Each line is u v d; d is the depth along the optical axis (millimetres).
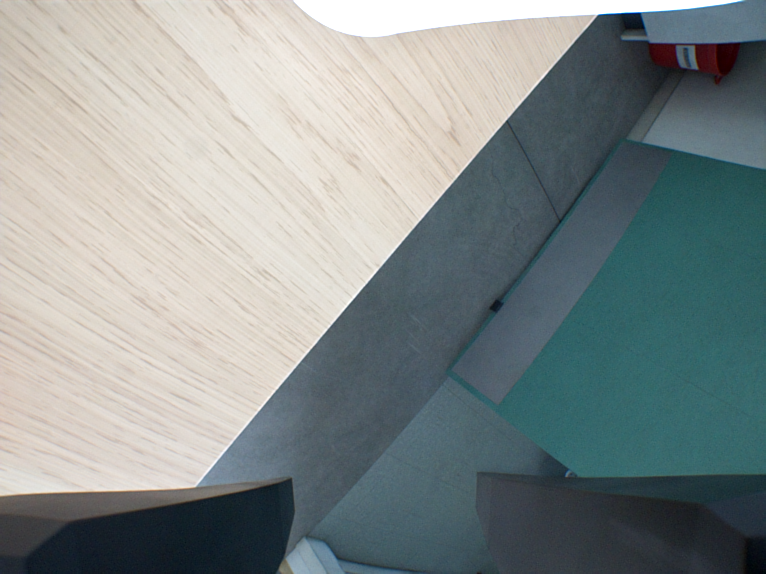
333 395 1286
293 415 1238
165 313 221
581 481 67
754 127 1257
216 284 231
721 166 1220
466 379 1407
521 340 1366
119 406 223
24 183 163
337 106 229
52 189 171
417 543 1859
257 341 256
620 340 1166
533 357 1308
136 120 181
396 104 246
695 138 1394
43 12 144
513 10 133
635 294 1208
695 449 885
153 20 167
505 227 1403
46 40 148
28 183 164
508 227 1410
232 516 70
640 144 1482
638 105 1579
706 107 1428
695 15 1092
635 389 1065
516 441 1942
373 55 228
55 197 173
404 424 1492
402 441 1519
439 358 1460
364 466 1470
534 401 1229
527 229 1461
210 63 189
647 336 1120
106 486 234
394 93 243
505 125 1256
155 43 172
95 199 184
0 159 155
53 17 146
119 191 189
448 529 1950
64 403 205
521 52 277
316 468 1359
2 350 180
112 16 158
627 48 1433
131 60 170
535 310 1395
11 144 155
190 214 211
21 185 163
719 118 1367
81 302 196
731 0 86
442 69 252
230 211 221
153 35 170
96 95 167
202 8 176
